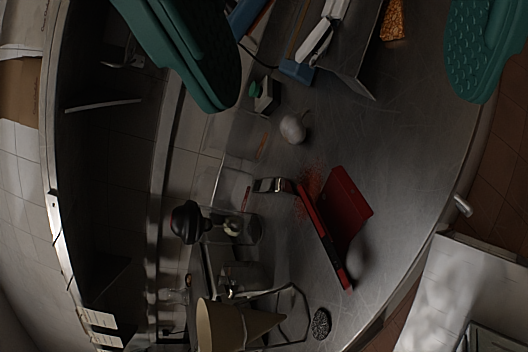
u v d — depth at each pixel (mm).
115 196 503
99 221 499
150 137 495
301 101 425
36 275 370
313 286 321
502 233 415
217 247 576
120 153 465
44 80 139
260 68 546
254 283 401
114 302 652
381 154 250
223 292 462
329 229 309
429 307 256
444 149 171
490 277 161
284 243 408
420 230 188
